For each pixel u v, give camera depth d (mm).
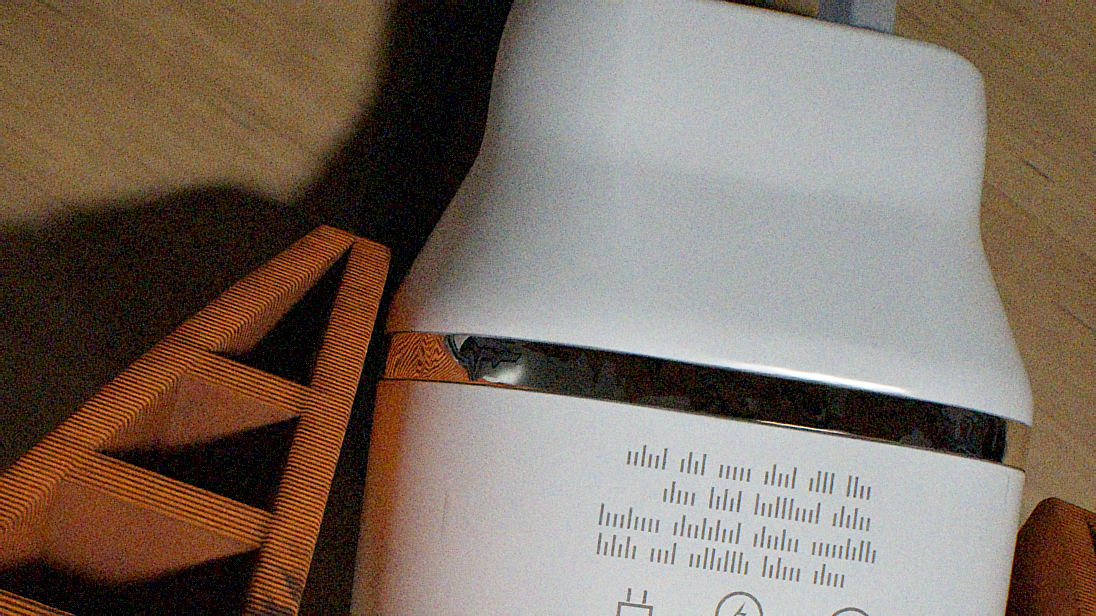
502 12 134
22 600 88
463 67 134
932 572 115
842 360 113
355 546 138
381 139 135
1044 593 124
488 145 122
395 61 137
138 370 104
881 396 114
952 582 116
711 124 118
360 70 137
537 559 112
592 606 112
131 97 135
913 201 119
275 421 107
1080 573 122
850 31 119
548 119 119
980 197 125
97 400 101
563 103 118
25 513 93
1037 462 144
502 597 113
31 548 96
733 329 113
